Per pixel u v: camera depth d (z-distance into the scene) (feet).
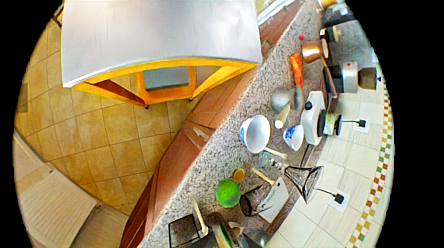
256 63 0.796
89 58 0.408
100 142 2.831
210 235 0.353
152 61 0.577
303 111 1.178
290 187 1.608
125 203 3.586
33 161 1.662
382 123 0.616
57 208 1.511
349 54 0.926
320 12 0.970
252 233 1.362
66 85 0.391
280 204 1.505
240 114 0.901
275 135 1.122
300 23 0.878
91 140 2.700
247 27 0.667
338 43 0.987
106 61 0.456
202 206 1.015
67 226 1.494
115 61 0.477
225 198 0.768
